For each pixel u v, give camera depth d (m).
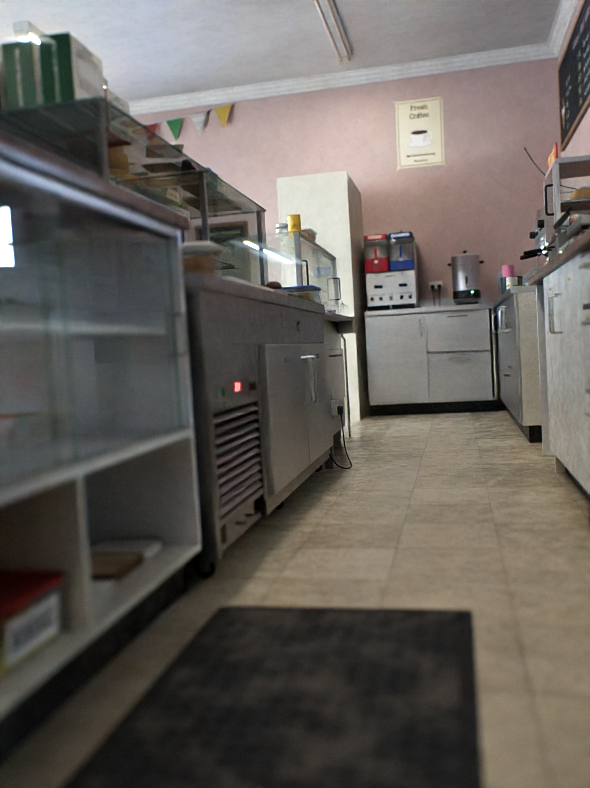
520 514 2.542
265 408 2.469
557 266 2.733
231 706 1.269
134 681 1.409
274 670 1.400
